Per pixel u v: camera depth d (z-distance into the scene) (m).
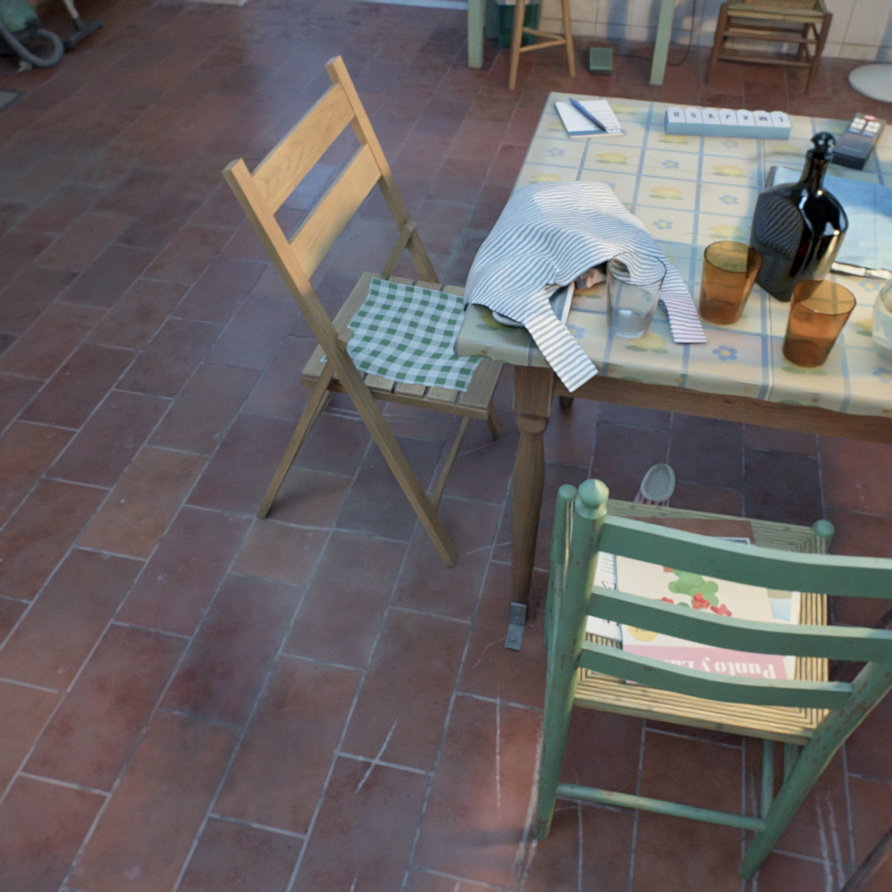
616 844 1.390
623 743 1.511
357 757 1.492
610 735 1.521
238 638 1.658
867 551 1.814
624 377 1.105
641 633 1.154
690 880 1.351
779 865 1.367
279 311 2.403
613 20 3.810
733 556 0.750
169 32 3.888
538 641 1.656
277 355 2.266
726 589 1.205
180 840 1.392
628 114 1.605
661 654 1.131
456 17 4.041
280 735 1.519
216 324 2.359
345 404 2.132
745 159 1.481
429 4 4.163
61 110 3.309
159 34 3.870
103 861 1.369
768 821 1.218
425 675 1.604
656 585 1.209
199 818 1.417
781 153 1.497
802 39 3.302
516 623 1.671
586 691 1.100
